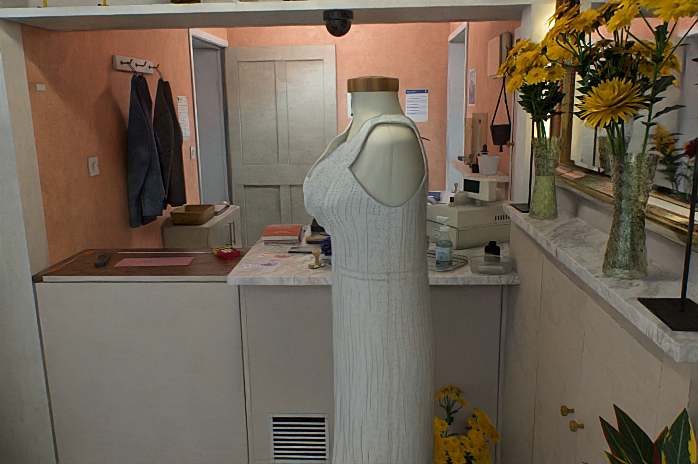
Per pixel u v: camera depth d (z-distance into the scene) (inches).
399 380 49.46
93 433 94.52
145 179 121.64
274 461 93.70
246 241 216.33
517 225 79.71
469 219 92.10
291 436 92.62
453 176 209.24
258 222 214.80
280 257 90.01
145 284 88.76
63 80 98.98
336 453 56.04
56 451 96.21
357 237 48.11
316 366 90.14
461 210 91.17
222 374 91.21
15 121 85.82
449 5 78.34
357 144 47.20
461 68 201.43
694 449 31.23
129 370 91.88
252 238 216.27
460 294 86.59
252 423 92.72
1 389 93.71
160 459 94.89
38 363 92.42
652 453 31.84
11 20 84.54
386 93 48.97
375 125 46.69
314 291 87.63
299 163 208.97
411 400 50.33
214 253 100.12
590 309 52.46
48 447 95.48
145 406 93.04
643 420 42.04
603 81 44.86
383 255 48.18
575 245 58.59
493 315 87.00
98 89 111.36
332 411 91.58
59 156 97.61
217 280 88.05
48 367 92.48
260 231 215.45
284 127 206.23
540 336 68.78
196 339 90.21
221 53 204.44
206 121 209.62
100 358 91.70
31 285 89.73
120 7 80.53
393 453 50.95
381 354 49.01
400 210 47.10
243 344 89.99
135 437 94.29
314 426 92.60
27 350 92.05
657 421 39.84
